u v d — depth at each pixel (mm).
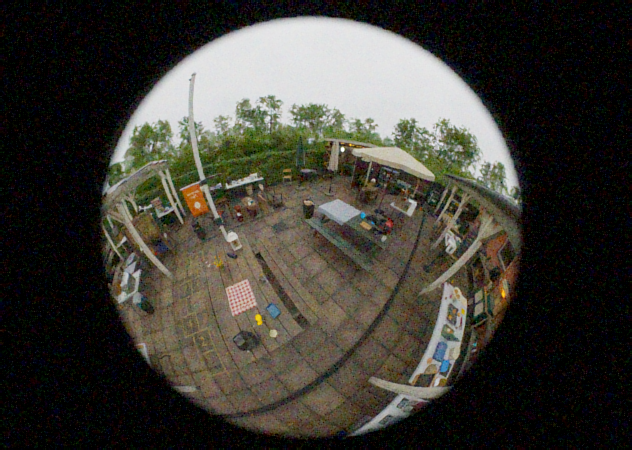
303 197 4898
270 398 579
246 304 1123
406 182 5757
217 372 686
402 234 3420
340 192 5580
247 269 1489
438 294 1747
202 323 1239
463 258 973
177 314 1147
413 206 3532
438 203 4334
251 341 703
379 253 2785
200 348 890
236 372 803
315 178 7083
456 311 805
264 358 1091
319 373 981
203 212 1591
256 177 4667
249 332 857
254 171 4955
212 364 762
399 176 5937
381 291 2014
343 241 2442
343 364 1079
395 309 1698
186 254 2256
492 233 441
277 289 2012
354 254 2187
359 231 2250
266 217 3693
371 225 2431
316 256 2663
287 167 5952
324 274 2321
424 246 3006
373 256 2716
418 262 2532
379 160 2020
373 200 5229
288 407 486
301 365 1073
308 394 702
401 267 2441
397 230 3569
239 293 1211
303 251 2752
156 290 1245
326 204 2988
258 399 521
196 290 1665
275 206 4044
